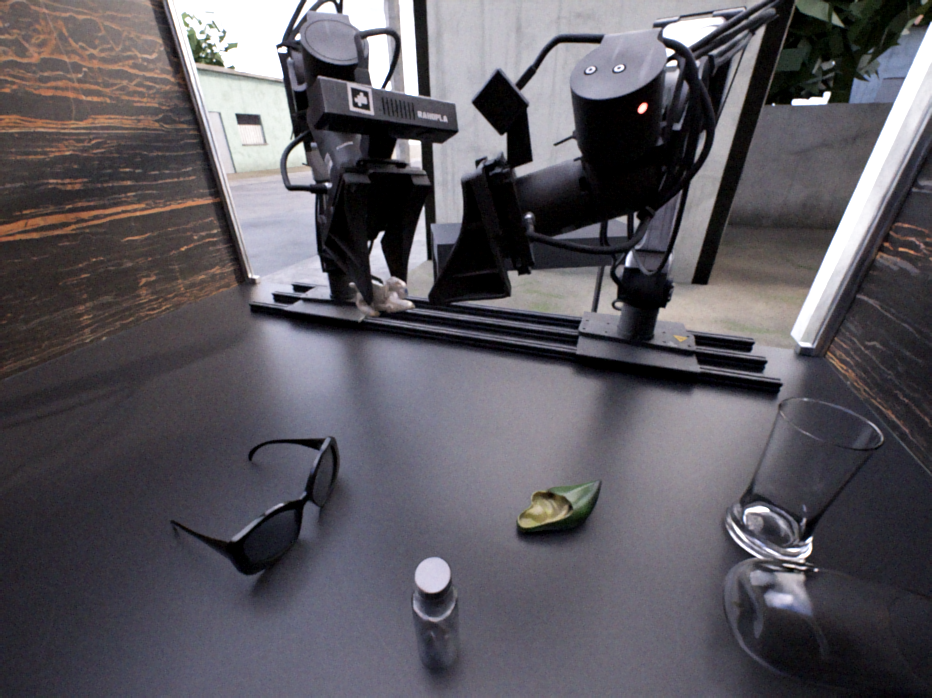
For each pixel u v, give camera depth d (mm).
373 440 524
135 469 483
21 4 622
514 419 560
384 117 307
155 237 861
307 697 284
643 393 613
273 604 341
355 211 345
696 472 469
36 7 638
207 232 974
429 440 523
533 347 714
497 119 252
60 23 667
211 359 721
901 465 476
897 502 428
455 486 454
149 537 400
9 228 647
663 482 456
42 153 670
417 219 387
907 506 424
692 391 617
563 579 358
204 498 443
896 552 378
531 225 291
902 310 544
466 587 352
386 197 375
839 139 4876
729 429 537
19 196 652
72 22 681
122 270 811
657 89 233
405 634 320
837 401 590
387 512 424
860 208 2084
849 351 638
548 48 290
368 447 513
